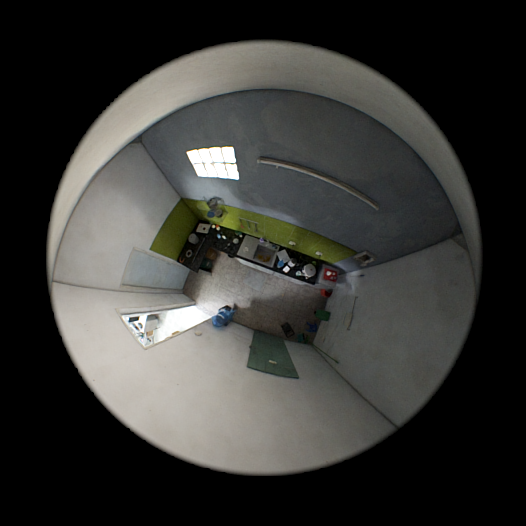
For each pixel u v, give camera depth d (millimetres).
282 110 342
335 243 1565
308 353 1934
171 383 396
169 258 2068
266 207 1453
